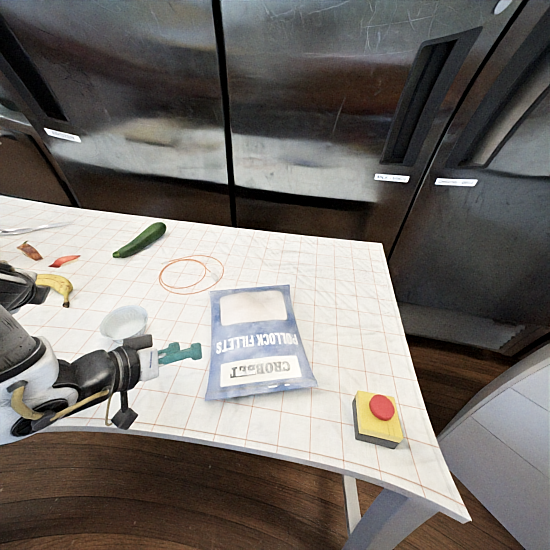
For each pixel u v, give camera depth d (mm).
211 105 983
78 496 1179
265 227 1254
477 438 1058
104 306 769
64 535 1129
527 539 1121
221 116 998
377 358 674
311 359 665
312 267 913
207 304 782
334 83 877
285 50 855
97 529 1123
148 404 582
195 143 1077
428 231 1120
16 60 1111
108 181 1268
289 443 536
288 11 814
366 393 555
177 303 782
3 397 343
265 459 1228
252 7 825
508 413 937
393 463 525
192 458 1227
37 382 354
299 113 943
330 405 589
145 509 1135
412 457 534
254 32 848
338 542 1091
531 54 816
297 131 978
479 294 1266
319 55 847
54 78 1060
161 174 1191
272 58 871
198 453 1239
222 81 953
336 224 1176
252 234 1044
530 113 873
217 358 608
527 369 861
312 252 973
